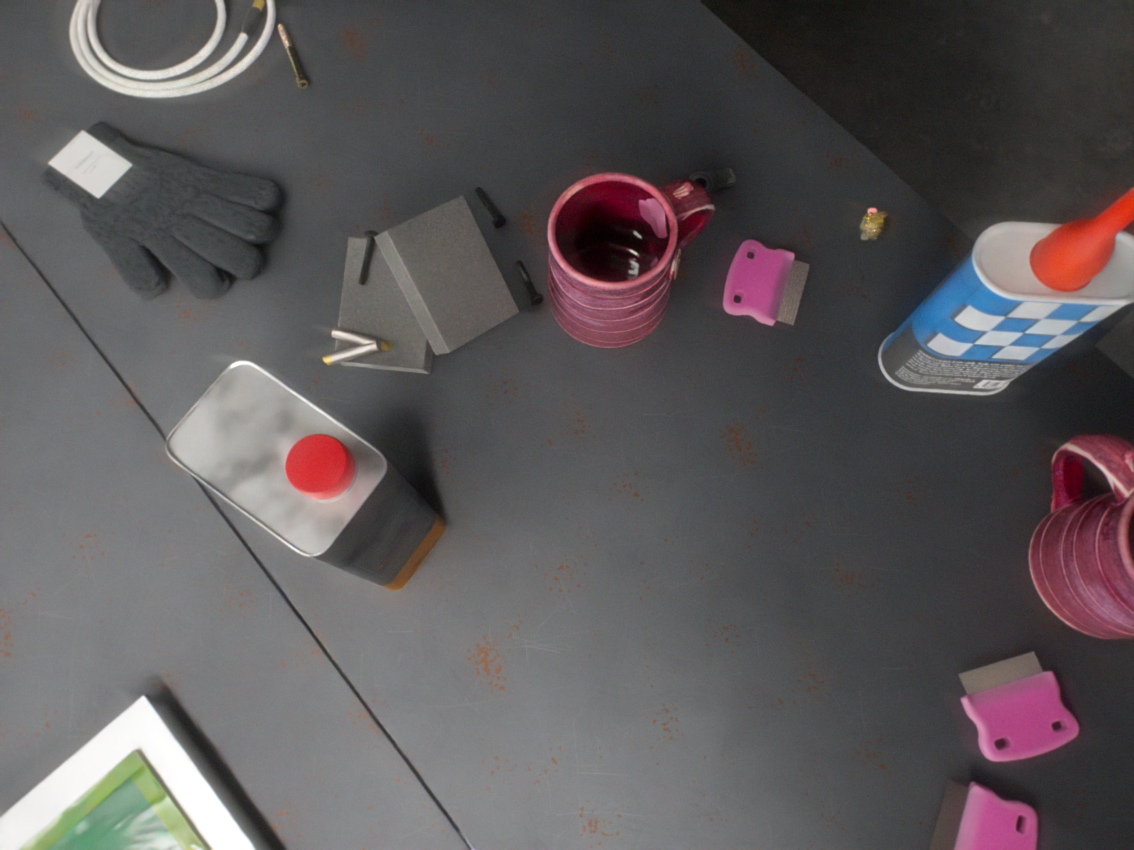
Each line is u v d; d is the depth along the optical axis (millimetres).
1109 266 490
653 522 611
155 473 626
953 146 1447
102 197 678
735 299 665
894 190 693
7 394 646
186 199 677
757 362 648
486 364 650
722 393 641
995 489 616
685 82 727
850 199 691
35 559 608
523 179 700
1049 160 1437
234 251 662
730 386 643
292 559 606
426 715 573
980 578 597
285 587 600
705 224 629
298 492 426
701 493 618
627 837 549
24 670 585
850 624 588
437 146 710
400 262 591
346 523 420
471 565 603
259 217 671
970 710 563
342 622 592
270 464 431
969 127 1458
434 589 598
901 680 577
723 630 588
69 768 549
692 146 708
